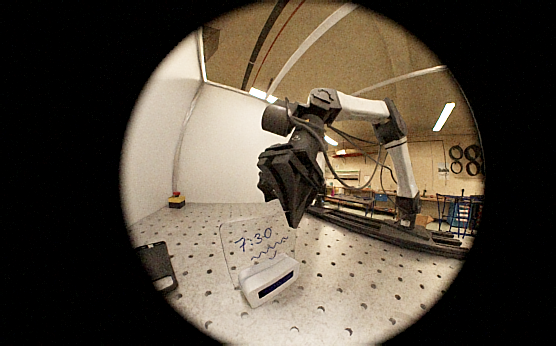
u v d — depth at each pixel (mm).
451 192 1151
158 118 125
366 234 294
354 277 132
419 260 113
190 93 258
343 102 162
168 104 148
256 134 640
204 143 423
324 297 96
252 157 637
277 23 421
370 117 200
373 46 559
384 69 865
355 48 697
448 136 1152
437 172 1582
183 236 145
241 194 597
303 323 54
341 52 832
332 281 130
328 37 620
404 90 959
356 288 105
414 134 2161
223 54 704
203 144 419
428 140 1771
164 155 212
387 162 3061
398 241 204
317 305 82
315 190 170
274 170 125
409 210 236
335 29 477
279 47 822
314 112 166
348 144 4478
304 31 561
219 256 145
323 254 216
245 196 615
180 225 177
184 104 252
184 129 318
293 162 103
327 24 123
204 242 166
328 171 5113
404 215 232
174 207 249
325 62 1085
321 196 568
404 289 66
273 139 730
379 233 248
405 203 229
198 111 360
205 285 69
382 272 125
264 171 125
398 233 221
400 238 192
